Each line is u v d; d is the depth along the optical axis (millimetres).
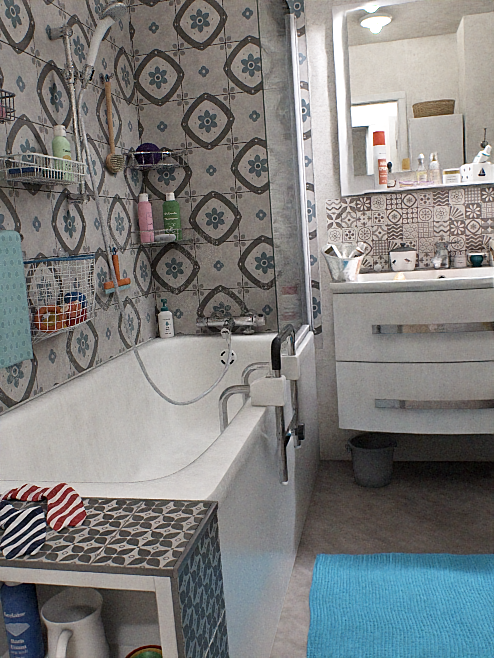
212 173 2582
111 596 1033
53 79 1937
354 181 2455
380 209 2463
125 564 809
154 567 798
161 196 2645
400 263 2368
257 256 2599
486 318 1954
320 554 1892
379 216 2468
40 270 1828
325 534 2033
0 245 1507
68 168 1784
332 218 2508
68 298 1883
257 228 2580
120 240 2399
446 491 2288
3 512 978
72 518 940
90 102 2185
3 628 1042
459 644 1440
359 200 2474
